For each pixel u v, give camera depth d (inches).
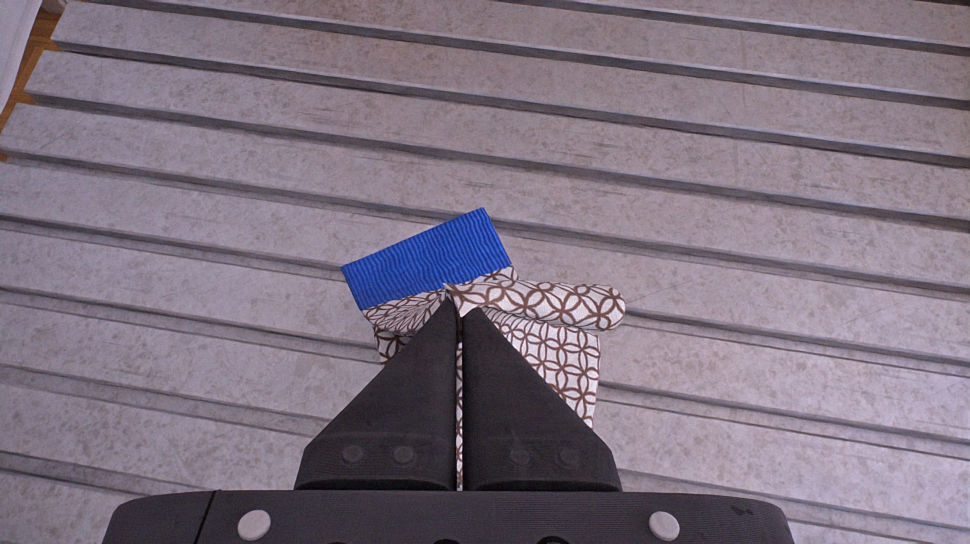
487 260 12.78
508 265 12.76
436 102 14.33
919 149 13.71
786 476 11.27
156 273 12.90
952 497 11.10
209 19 15.32
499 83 14.50
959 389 11.79
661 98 14.28
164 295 12.72
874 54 14.63
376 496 4.44
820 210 13.70
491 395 5.91
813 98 14.21
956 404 11.69
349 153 13.87
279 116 14.26
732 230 13.05
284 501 4.35
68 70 14.82
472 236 12.99
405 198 13.44
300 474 5.01
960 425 11.55
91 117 14.33
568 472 5.05
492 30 15.06
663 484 11.69
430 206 13.36
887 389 11.81
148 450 11.61
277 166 13.78
